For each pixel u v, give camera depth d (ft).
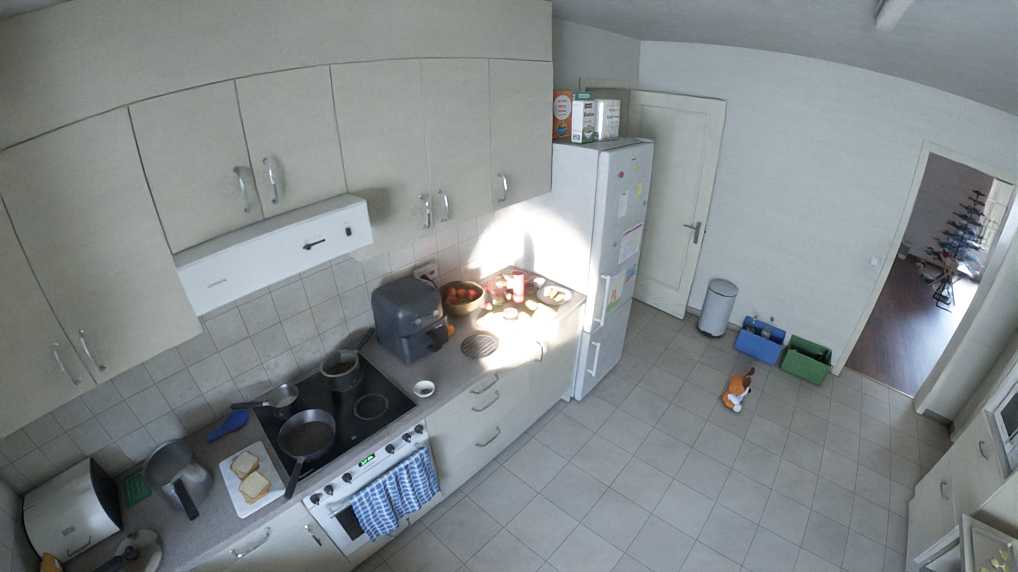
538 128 5.956
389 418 4.800
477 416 6.143
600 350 8.455
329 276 5.393
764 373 9.217
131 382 3.573
